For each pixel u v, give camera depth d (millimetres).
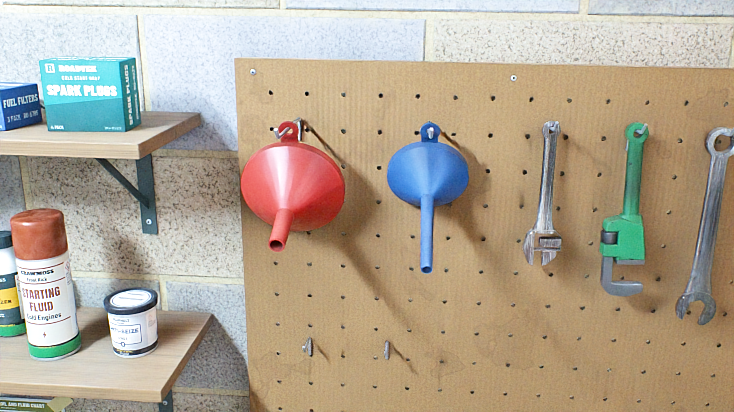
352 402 1040
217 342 1058
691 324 959
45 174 993
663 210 912
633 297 953
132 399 837
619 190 908
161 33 918
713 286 939
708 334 961
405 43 898
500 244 944
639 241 879
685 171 893
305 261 974
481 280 962
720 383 983
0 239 918
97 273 1041
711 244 882
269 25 904
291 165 830
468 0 875
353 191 936
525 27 880
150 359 901
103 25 920
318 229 958
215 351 1063
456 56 898
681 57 876
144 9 914
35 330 880
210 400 1091
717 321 954
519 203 924
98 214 1006
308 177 833
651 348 975
